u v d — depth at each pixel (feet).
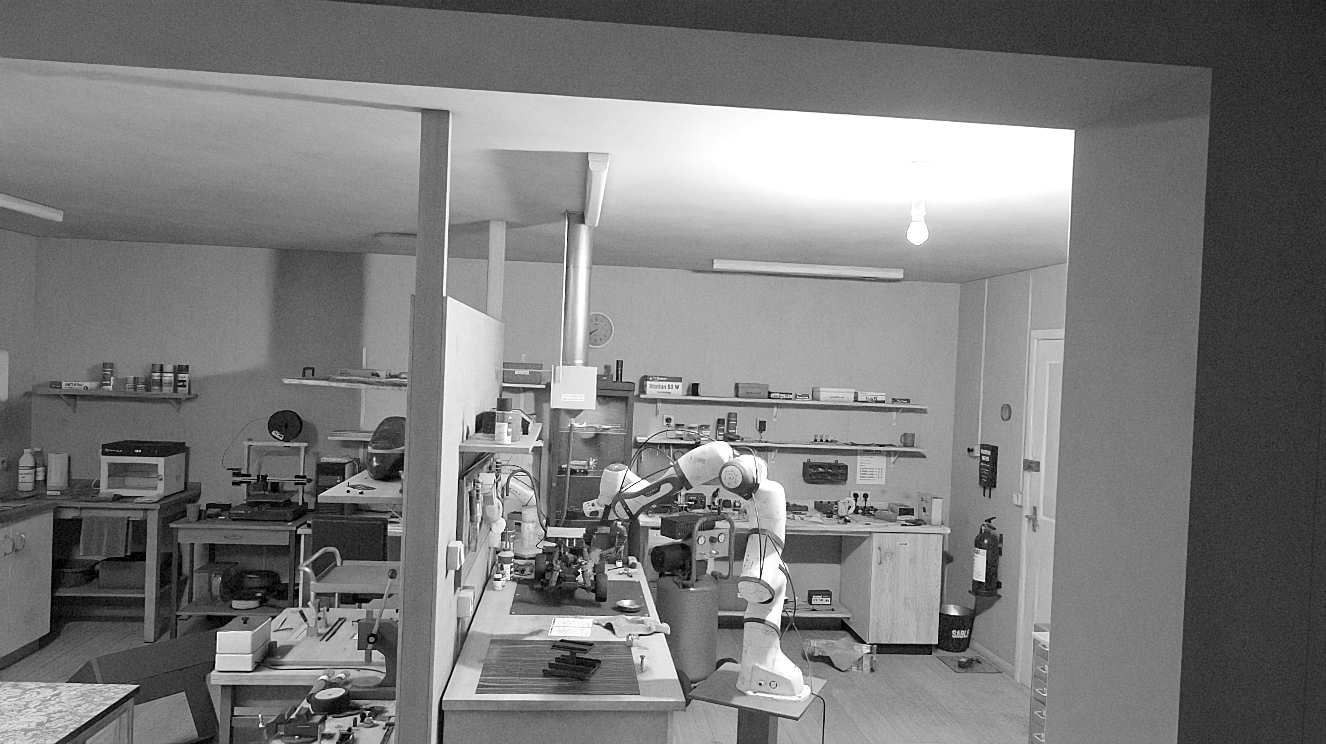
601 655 9.830
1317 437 2.432
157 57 2.657
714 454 9.161
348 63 2.639
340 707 8.850
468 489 9.465
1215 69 2.382
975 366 20.345
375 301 20.106
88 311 19.556
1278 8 2.395
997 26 2.326
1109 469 2.764
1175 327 2.486
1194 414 2.398
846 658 17.986
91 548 17.576
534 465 20.474
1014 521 18.291
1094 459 2.845
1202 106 2.413
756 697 8.784
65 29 2.448
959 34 2.317
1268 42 2.394
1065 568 2.986
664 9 2.246
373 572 13.766
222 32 2.421
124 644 17.915
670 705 8.606
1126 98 2.667
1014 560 18.228
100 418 19.626
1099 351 2.842
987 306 19.869
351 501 8.165
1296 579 2.435
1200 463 2.403
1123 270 2.733
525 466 20.456
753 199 11.645
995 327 19.451
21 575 16.452
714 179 10.485
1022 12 2.331
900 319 21.215
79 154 10.550
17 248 18.774
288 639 10.873
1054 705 3.020
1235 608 2.421
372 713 8.810
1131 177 2.712
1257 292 2.407
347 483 8.912
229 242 19.035
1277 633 2.433
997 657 18.725
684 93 2.798
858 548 19.862
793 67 2.513
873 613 18.989
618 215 13.379
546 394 20.497
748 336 20.893
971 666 18.612
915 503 21.346
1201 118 2.415
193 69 2.759
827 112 2.941
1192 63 2.376
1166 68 2.399
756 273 20.878
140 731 13.959
